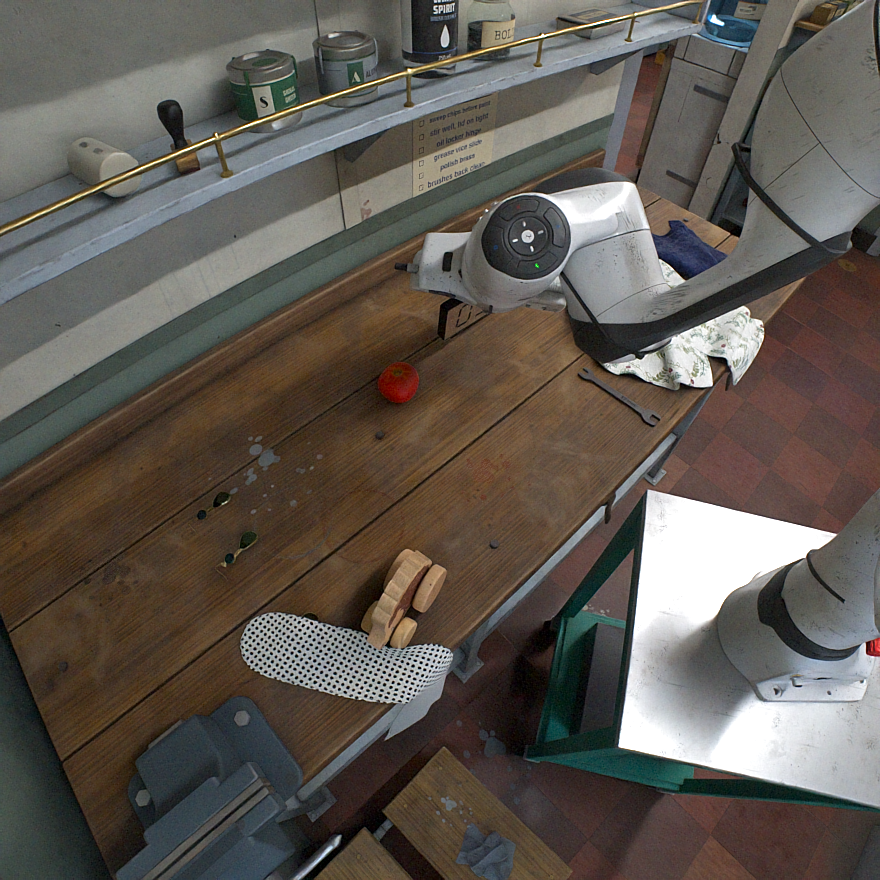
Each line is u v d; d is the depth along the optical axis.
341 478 0.745
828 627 0.487
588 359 0.884
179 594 0.639
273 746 0.528
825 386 2.029
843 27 0.244
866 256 2.612
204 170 0.508
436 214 1.005
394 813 1.013
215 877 0.373
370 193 0.856
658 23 0.880
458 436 0.789
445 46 0.620
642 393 0.843
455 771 1.065
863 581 0.457
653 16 0.910
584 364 0.877
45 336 0.610
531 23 0.838
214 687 0.574
